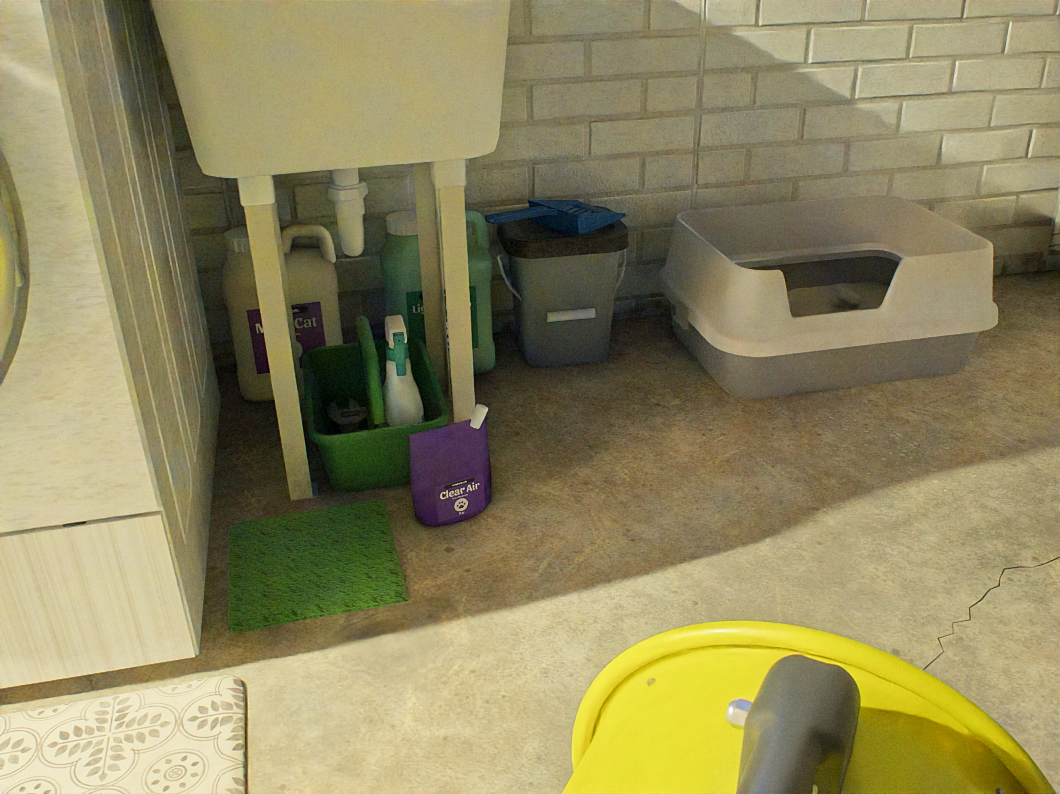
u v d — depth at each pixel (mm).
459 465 1391
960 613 1224
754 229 1992
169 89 1656
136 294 1053
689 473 1533
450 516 1406
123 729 1063
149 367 1076
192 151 1632
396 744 1055
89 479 1005
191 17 1092
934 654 1160
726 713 534
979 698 1094
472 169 1853
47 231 885
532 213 1726
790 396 1756
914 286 1688
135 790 989
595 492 1490
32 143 848
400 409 1475
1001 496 1456
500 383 1824
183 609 1106
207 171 1207
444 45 1178
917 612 1228
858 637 1190
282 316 1348
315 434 1424
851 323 1686
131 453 1003
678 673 642
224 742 1046
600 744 635
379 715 1093
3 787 992
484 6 1164
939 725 577
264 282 1320
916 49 1953
